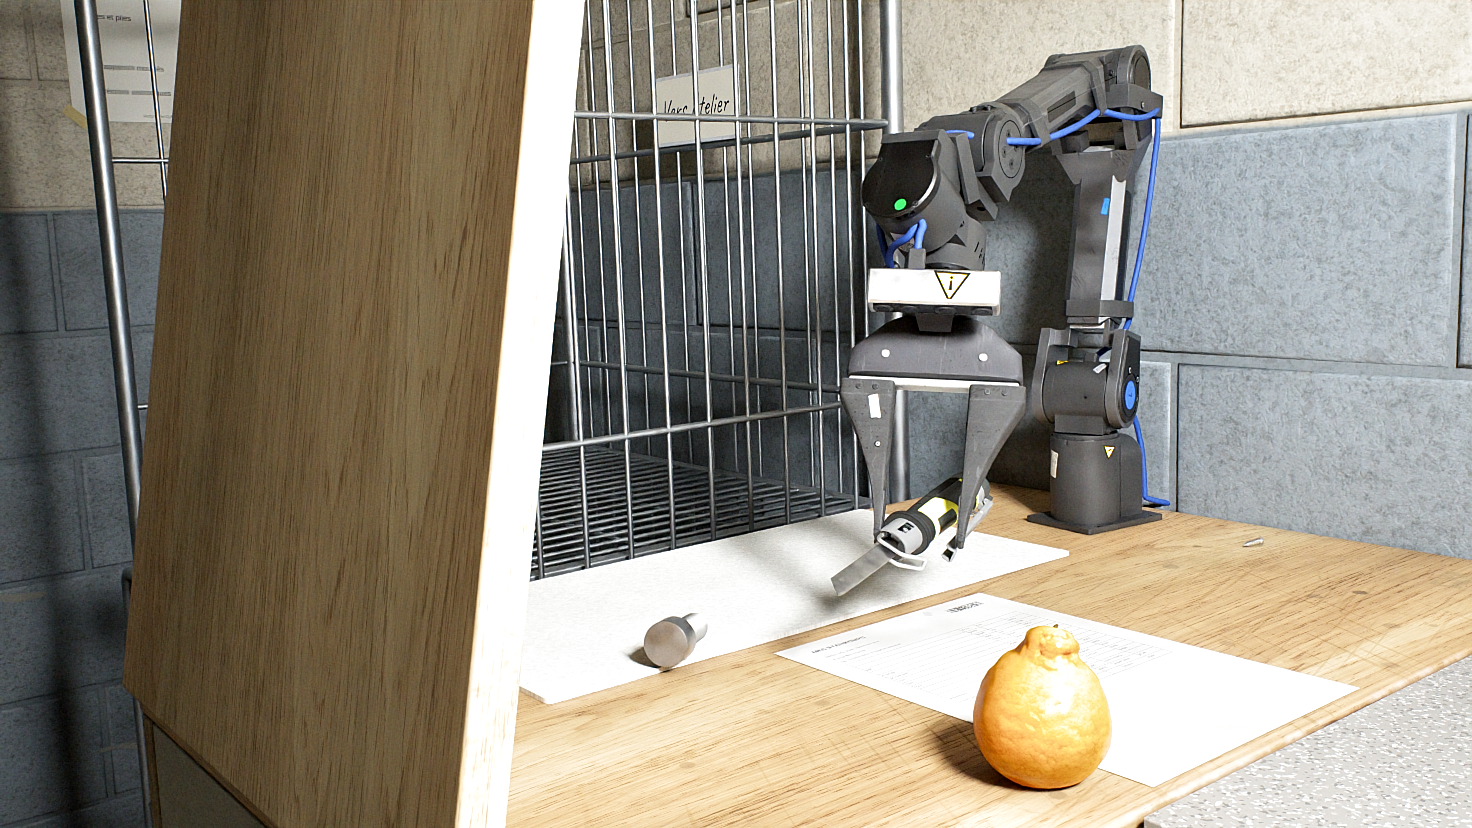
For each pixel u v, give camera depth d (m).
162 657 0.801
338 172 0.635
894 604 1.009
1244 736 0.735
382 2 0.606
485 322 0.513
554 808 0.676
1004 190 0.998
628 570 1.131
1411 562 1.082
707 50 1.788
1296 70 1.156
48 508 2.306
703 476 1.691
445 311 0.540
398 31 0.591
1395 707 0.772
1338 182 1.139
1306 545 1.147
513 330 0.502
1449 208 1.073
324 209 0.646
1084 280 1.235
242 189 0.740
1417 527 1.120
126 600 1.639
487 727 0.510
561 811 0.672
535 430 0.512
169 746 0.877
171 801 0.889
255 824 0.749
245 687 0.690
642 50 1.903
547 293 0.510
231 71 0.766
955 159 0.956
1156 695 0.802
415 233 0.566
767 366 1.766
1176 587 1.032
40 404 2.286
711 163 1.809
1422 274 1.094
